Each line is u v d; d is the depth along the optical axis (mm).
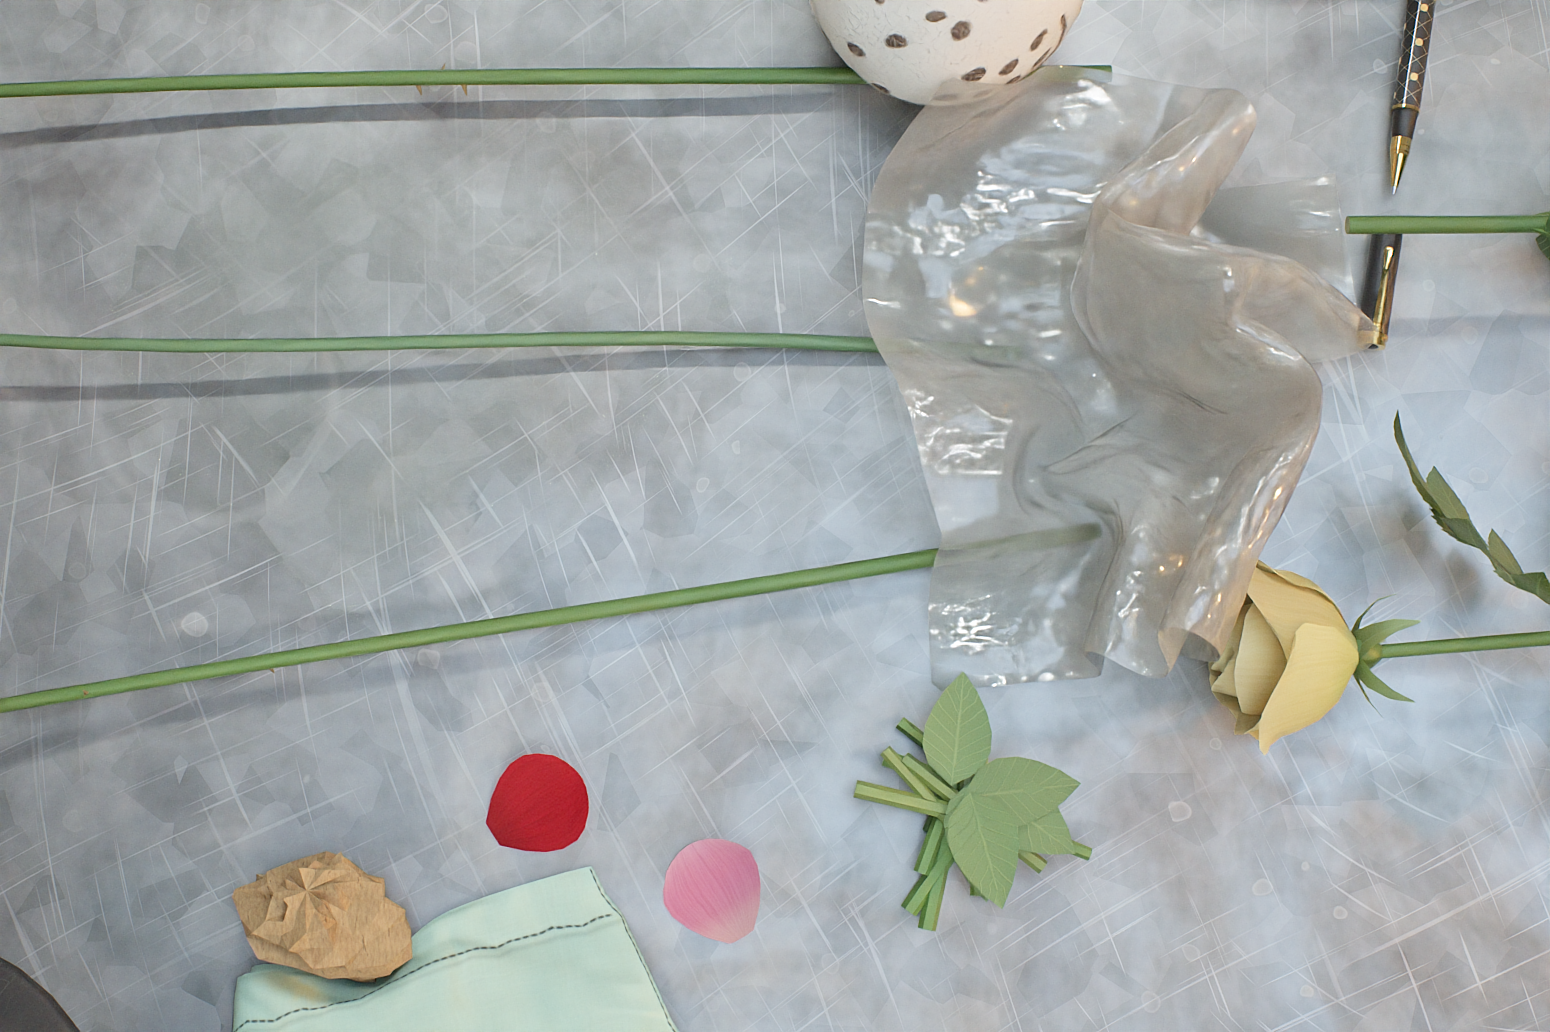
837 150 847
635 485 828
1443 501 801
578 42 851
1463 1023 806
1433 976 808
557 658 819
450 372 833
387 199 842
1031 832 793
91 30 849
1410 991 807
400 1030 779
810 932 807
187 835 808
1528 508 832
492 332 835
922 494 829
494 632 806
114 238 838
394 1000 781
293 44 850
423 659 818
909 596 824
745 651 821
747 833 812
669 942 806
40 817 809
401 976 786
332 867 781
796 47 852
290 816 810
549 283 838
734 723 817
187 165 843
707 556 825
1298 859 813
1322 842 814
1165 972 807
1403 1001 807
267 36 850
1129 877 811
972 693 799
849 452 831
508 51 850
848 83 841
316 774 812
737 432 832
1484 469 834
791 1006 803
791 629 822
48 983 801
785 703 818
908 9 770
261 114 846
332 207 841
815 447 831
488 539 825
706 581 824
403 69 849
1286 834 814
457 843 810
